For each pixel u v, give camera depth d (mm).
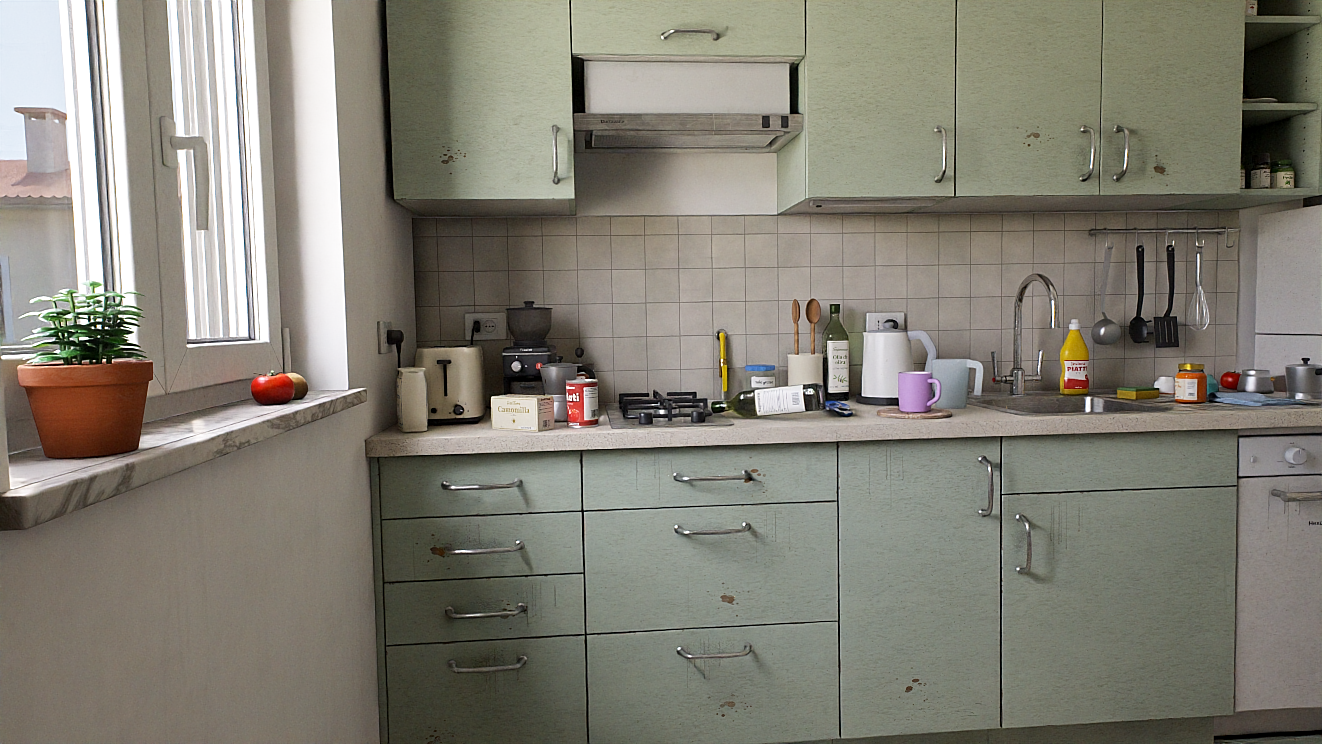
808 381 2379
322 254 1669
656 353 2460
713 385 2482
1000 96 2184
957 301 2539
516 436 1835
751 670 1950
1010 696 2015
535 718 1907
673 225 2443
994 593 1996
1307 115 2345
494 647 1889
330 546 1549
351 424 1707
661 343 2460
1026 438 1982
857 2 2134
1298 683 2092
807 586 1951
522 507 1877
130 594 872
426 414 1924
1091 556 2014
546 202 2147
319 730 1466
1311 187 2336
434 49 2041
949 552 1980
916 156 2172
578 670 1910
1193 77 2231
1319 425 2017
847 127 2150
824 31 2130
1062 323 2575
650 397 2466
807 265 2488
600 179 2424
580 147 2329
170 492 959
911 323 2529
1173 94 2228
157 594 926
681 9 2093
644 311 2450
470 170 2066
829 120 2144
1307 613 2083
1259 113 2341
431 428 1981
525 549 1883
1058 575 2009
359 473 1759
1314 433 2081
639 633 1919
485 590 1879
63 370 829
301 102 1649
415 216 2380
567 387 1947
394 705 1875
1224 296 2620
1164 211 2585
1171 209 2578
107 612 830
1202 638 2054
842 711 1977
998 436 1975
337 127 1662
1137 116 2222
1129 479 2012
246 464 1174
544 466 1876
